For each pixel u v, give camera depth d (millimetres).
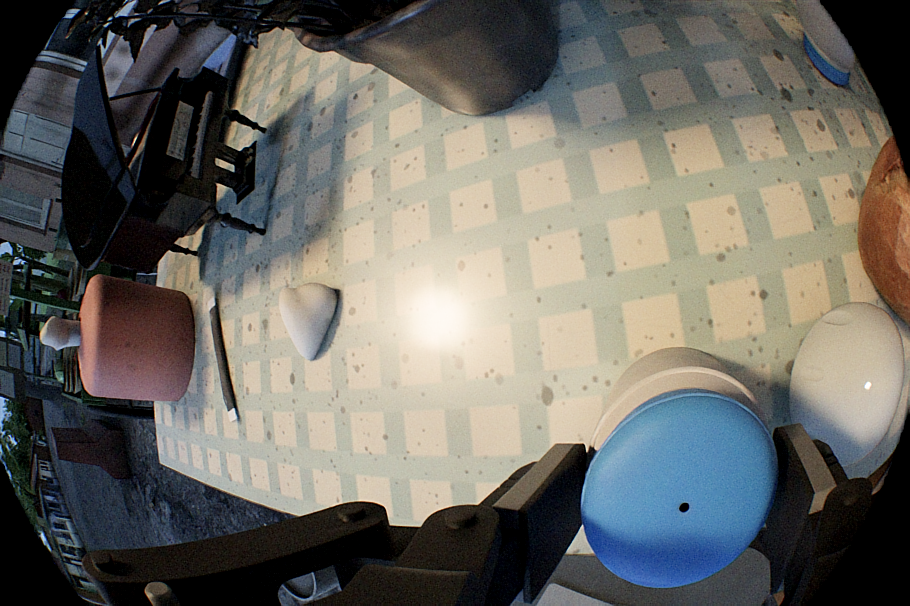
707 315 145
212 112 248
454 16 126
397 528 65
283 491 250
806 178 123
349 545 54
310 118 298
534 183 194
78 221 217
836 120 109
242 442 281
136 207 204
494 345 191
